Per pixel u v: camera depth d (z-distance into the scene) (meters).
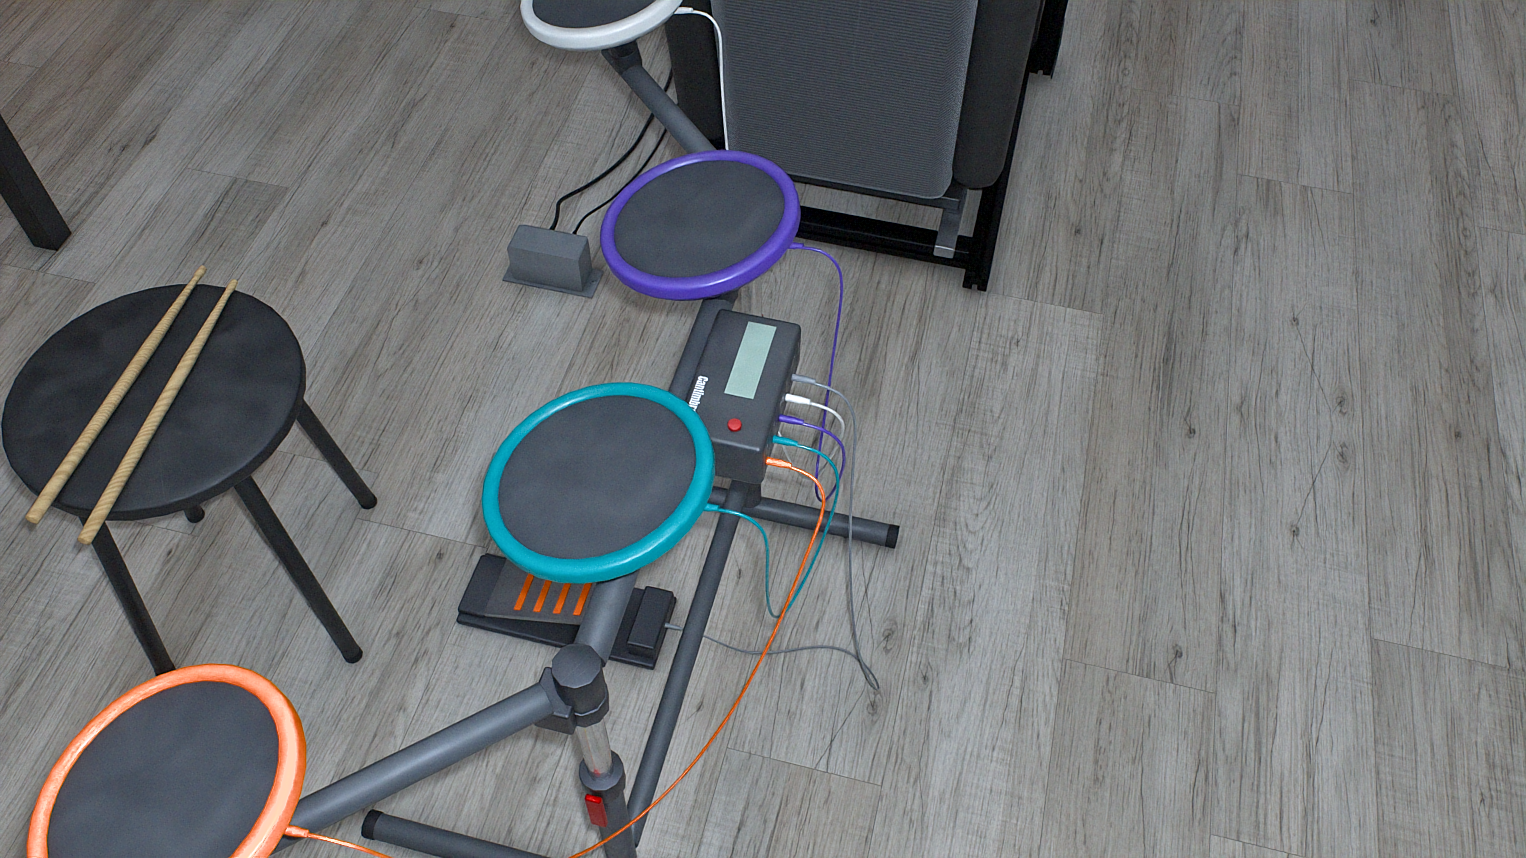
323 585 1.750
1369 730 1.641
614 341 2.017
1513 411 1.953
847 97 1.804
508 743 1.617
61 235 2.122
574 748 1.614
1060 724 1.641
